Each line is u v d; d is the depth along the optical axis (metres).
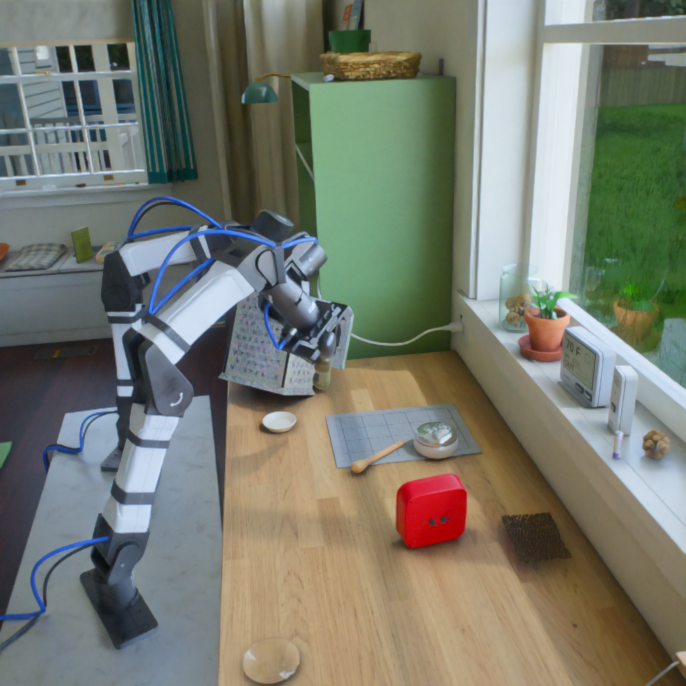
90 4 4.002
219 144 4.003
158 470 1.132
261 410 1.687
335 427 1.594
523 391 1.438
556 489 1.345
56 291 4.159
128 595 1.158
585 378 1.229
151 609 1.171
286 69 3.749
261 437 1.571
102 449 1.644
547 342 1.397
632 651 0.995
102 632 1.128
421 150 1.802
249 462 1.480
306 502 1.344
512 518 1.230
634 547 1.065
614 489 1.084
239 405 1.714
